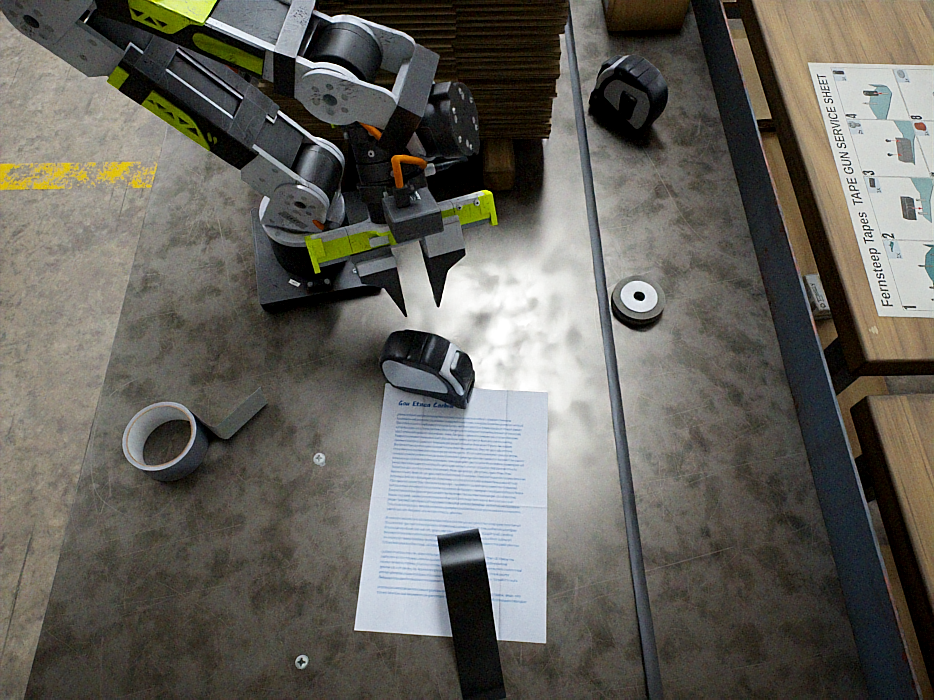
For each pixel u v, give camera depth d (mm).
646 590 650
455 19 710
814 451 700
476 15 712
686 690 615
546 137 869
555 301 803
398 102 551
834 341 887
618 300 785
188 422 734
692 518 685
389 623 641
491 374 759
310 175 684
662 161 901
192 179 890
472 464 712
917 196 872
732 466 710
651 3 979
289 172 669
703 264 826
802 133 923
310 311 798
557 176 890
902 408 761
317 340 780
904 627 1250
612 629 638
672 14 996
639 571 660
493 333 783
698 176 889
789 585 656
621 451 717
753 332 783
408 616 644
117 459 716
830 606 647
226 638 636
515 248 838
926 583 676
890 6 1042
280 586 657
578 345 776
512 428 730
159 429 731
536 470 708
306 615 645
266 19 546
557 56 760
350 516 687
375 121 572
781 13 1035
